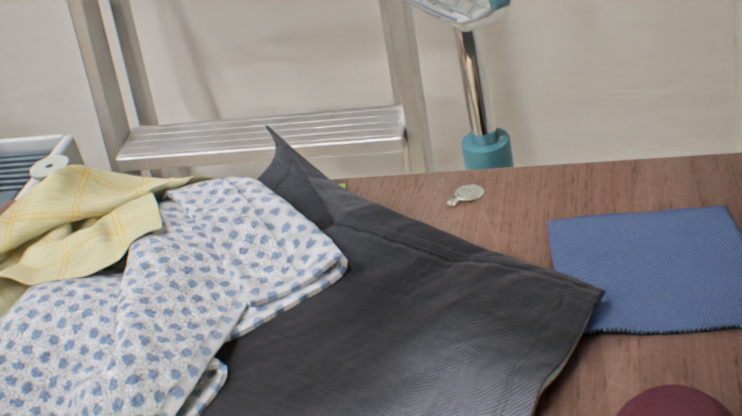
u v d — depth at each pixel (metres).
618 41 1.479
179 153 1.390
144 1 1.578
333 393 0.574
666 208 0.663
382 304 0.623
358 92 1.602
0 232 0.737
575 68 1.515
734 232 0.623
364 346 0.601
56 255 0.706
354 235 0.674
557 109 1.558
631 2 1.443
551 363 0.551
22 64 1.683
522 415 0.534
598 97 1.534
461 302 0.599
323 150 1.344
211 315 0.626
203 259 0.663
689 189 0.675
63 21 1.624
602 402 0.538
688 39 1.459
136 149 1.420
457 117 1.596
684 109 1.521
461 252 0.645
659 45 1.472
